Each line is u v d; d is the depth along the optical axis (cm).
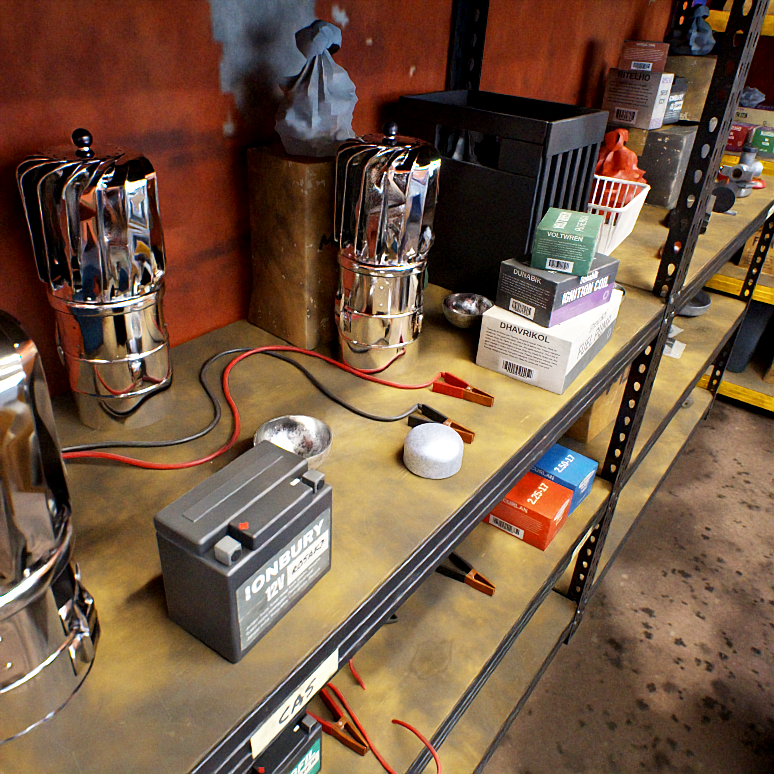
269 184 81.1
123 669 46.3
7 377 30.1
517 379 84.4
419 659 94.4
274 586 47.9
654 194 160.5
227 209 87.7
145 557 55.2
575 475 120.9
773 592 169.2
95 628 41.0
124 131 72.4
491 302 96.0
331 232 82.7
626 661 148.8
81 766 40.5
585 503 125.8
